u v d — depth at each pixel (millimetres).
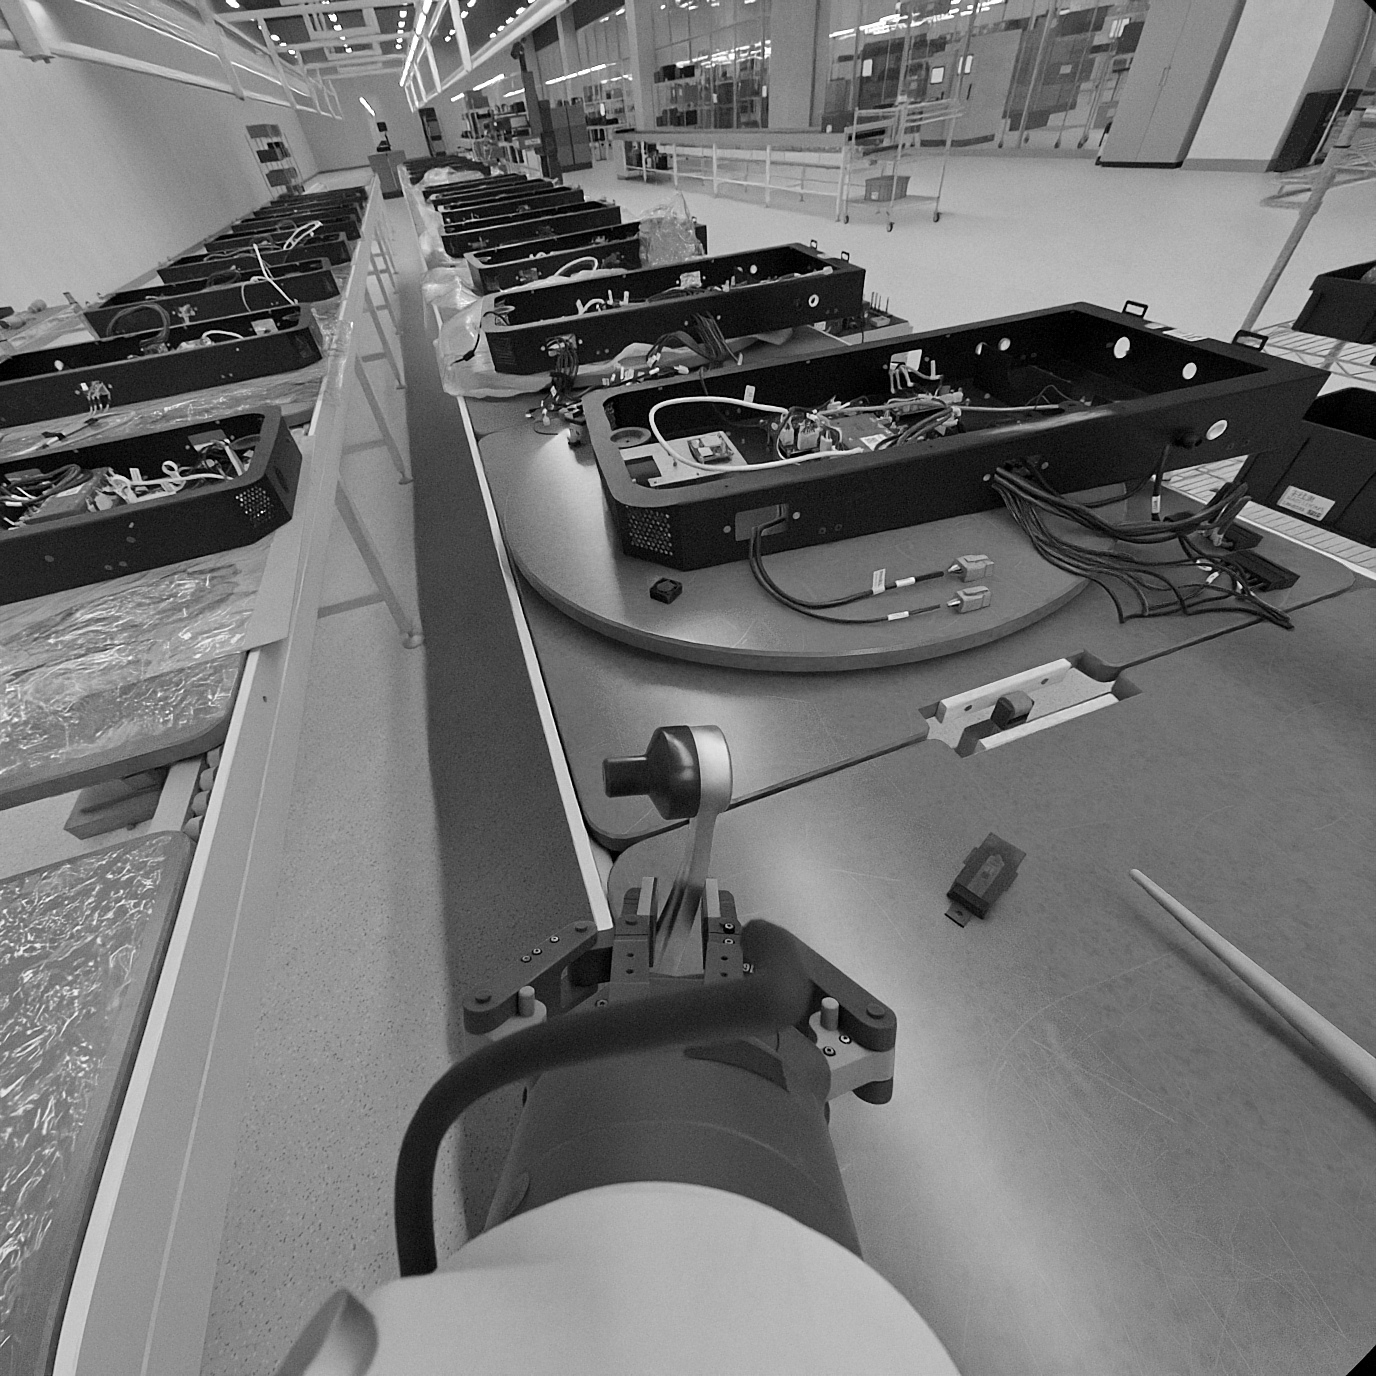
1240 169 6402
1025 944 464
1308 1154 366
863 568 762
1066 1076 403
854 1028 175
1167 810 531
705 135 9534
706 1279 75
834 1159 125
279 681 887
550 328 1412
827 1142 126
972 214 6554
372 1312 76
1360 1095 383
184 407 1719
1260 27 5958
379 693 1967
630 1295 73
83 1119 446
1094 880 493
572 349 1407
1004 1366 319
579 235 2677
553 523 928
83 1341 368
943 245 5684
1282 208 1488
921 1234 356
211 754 750
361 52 7928
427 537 2686
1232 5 6106
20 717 790
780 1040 166
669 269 1763
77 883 595
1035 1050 415
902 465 752
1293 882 478
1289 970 435
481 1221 995
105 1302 389
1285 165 6106
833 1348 72
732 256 1743
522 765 1687
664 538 776
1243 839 506
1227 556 747
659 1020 71
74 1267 393
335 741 1830
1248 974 409
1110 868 499
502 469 1192
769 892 515
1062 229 5581
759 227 7451
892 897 501
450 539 2650
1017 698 647
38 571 982
